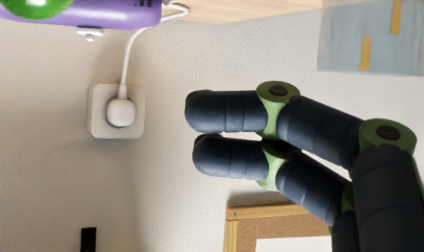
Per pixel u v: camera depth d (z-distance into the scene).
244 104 0.150
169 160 0.801
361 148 0.134
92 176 0.747
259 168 0.154
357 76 0.961
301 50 0.894
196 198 0.832
